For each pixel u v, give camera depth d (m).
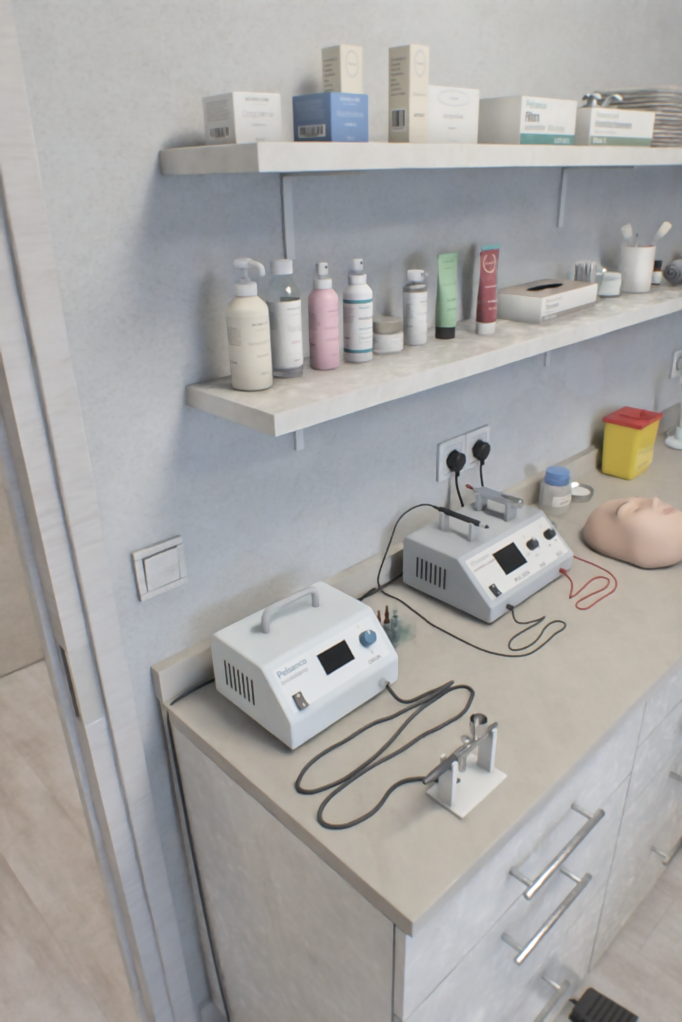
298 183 1.049
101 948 1.697
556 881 1.150
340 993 0.996
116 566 1.030
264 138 0.860
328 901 0.930
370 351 1.112
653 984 1.588
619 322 1.436
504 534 1.384
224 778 1.050
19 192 0.785
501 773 0.980
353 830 0.908
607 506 1.532
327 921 0.952
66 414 0.899
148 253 0.923
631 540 1.460
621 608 1.347
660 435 2.193
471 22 1.189
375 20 1.055
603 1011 1.496
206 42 0.890
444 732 1.063
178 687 1.146
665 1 1.573
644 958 1.643
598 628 1.291
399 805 0.942
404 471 1.423
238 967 1.285
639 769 1.291
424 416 1.415
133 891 1.248
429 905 0.812
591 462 1.930
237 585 1.204
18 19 0.743
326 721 1.052
